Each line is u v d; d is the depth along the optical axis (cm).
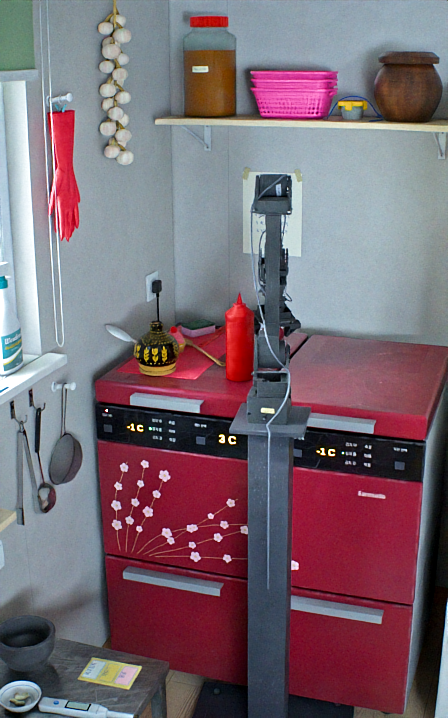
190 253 318.1
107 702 206.4
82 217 254.7
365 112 285.3
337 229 299.3
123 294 284.8
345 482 243.5
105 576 290.8
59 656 222.8
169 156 308.3
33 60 218.5
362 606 252.9
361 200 294.0
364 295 302.8
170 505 263.1
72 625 271.3
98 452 265.8
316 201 298.7
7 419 227.5
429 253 292.0
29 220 230.2
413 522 240.7
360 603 252.9
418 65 256.9
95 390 260.2
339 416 238.2
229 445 251.2
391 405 239.4
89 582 280.0
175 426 255.0
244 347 254.6
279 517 229.9
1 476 227.1
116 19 249.9
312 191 298.2
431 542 282.2
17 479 234.6
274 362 223.4
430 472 253.6
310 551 253.0
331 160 293.2
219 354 279.9
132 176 282.6
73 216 243.8
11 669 215.9
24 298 237.3
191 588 265.2
